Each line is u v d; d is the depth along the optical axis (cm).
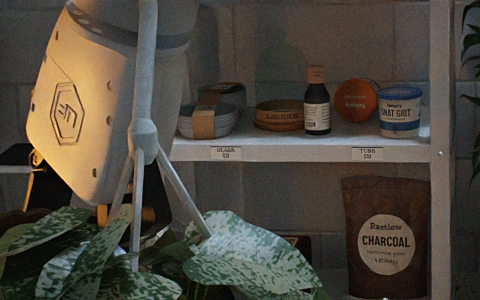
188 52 327.5
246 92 341.2
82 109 77.4
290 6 333.1
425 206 312.1
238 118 318.6
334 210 345.1
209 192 350.5
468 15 325.1
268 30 335.8
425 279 316.9
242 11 335.8
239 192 348.8
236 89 323.4
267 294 63.4
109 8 74.0
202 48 340.4
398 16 328.5
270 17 334.8
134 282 54.9
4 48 350.9
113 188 77.0
